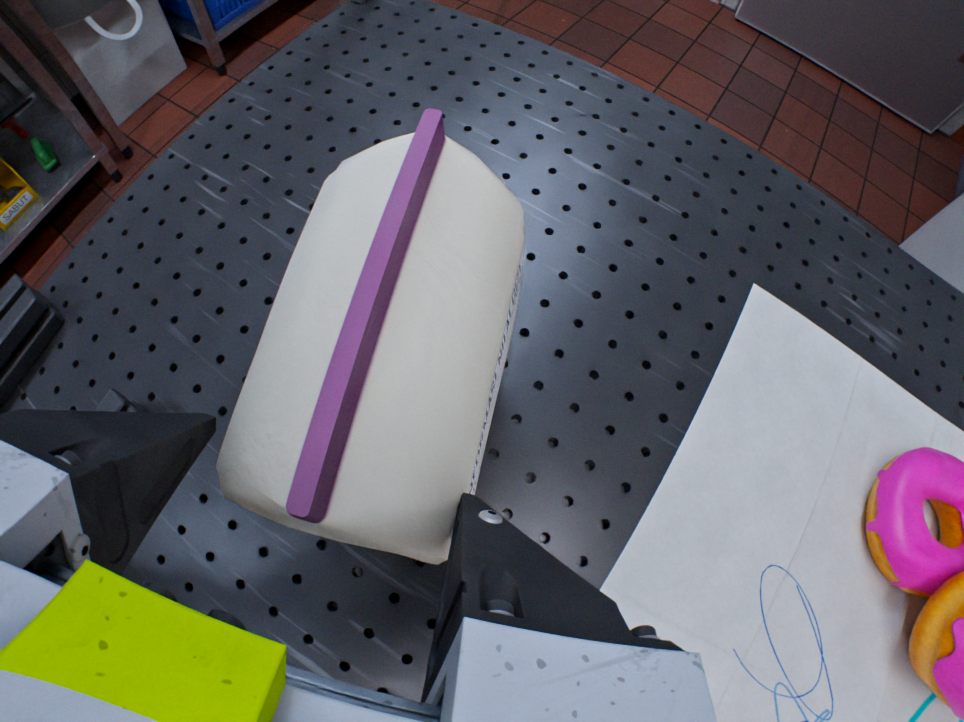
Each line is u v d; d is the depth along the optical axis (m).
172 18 1.557
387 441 0.122
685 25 1.803
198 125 0.407
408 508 0.122
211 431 0.139
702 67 1.698
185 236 0.362
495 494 0.299
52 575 0.071
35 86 1.489
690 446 0.311
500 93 0.422
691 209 0.379
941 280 0.366
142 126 1.550
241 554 0.280
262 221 0.367
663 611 0.273
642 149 0.400
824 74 1.755
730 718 0.246
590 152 0.397
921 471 0.265
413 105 0.416
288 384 0.127
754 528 0.291
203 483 0.295
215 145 0.397
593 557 0.286
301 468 0.106
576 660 0.073
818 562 0.281
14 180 1.273
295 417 0.122
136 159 1.490
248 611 0.268
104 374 0.319
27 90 1.420
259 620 0.266
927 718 0.243
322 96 0.417
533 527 0.292
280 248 0.358
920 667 0.233
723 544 0.288
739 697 0.251
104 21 1.273
